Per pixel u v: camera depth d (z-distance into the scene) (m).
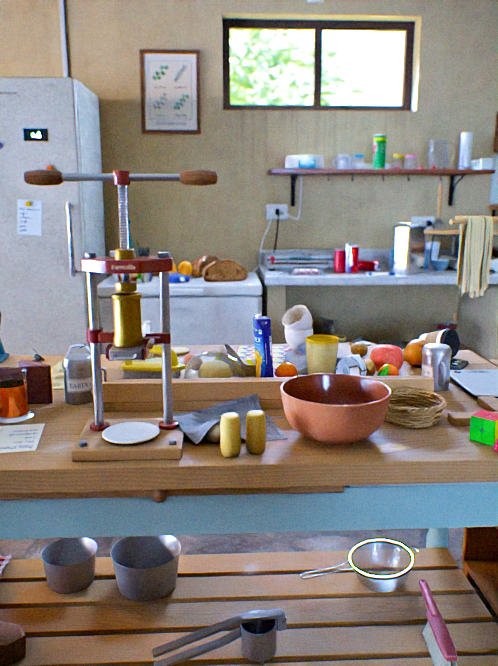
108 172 3.623
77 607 1.712
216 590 1.786
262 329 1.533
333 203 3.721
